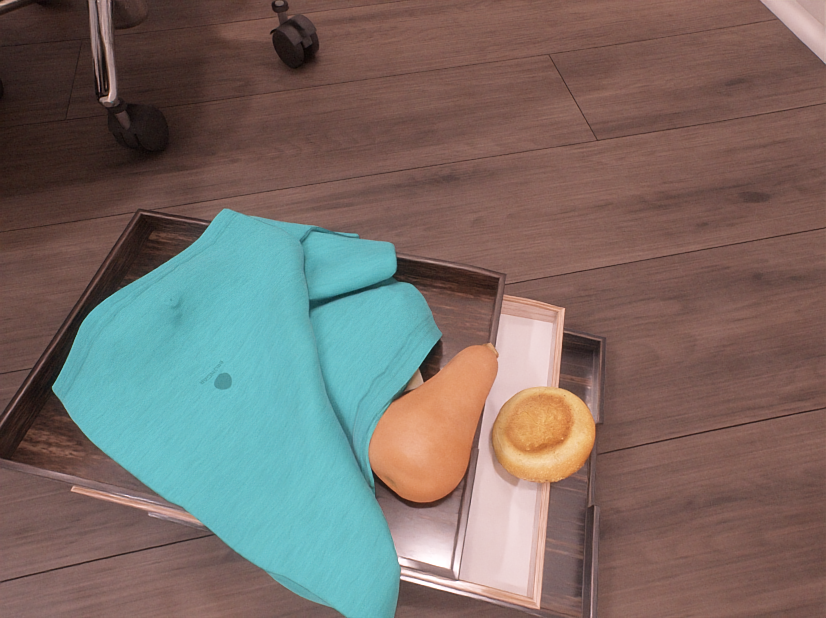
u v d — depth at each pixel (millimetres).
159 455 325
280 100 653
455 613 360
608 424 428
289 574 287
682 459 412
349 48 708
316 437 306
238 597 367
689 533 384
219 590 370
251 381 349
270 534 293
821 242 521
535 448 339
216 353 361
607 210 548
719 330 472
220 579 373
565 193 562
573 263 513
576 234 532
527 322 438
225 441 332
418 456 287
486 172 580
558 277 505
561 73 671
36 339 479
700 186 564
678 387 444
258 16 753
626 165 583
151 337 347
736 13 731
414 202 559
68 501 404
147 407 341
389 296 377
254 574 374
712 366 453
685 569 372
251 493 307
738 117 620
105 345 338
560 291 496
